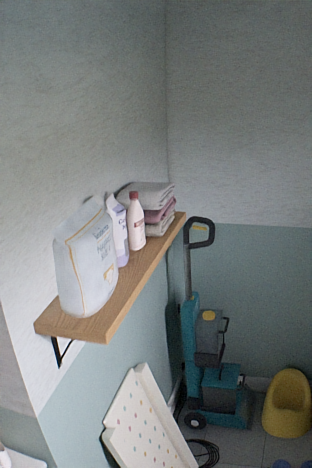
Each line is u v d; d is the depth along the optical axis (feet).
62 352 4.044
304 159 7.042
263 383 8.557
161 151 6.926
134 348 6.089
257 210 7.420
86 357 4.575
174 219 5.617
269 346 8.296
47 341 3.765
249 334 8.255
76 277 3.460
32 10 3.096
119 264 4.449
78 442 4.266
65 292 3.490
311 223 7.384
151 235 5.094
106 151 4.911
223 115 6.959
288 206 7.333
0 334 3.186
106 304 3.836
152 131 6.434
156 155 6.695
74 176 4.205
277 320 8.081
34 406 3.463
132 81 5.496
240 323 8.195
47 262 3.773
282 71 6.622
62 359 4.039
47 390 3.718
